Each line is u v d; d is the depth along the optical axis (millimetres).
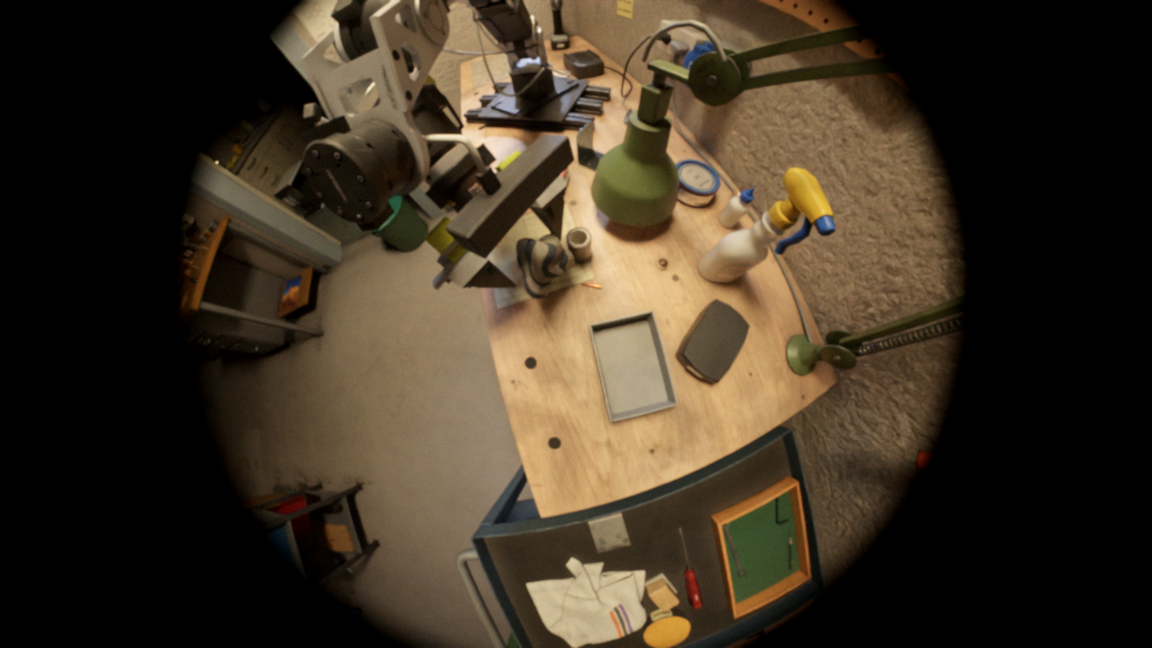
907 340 124
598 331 329
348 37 82
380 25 69
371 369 1229
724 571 233
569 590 255
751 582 222
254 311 1032
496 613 707
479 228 143
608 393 301
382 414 1134
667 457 269
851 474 228
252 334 982
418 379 1196
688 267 354
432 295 1360
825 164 216
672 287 346
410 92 106
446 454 1053
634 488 259
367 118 111
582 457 279
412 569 798
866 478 198
